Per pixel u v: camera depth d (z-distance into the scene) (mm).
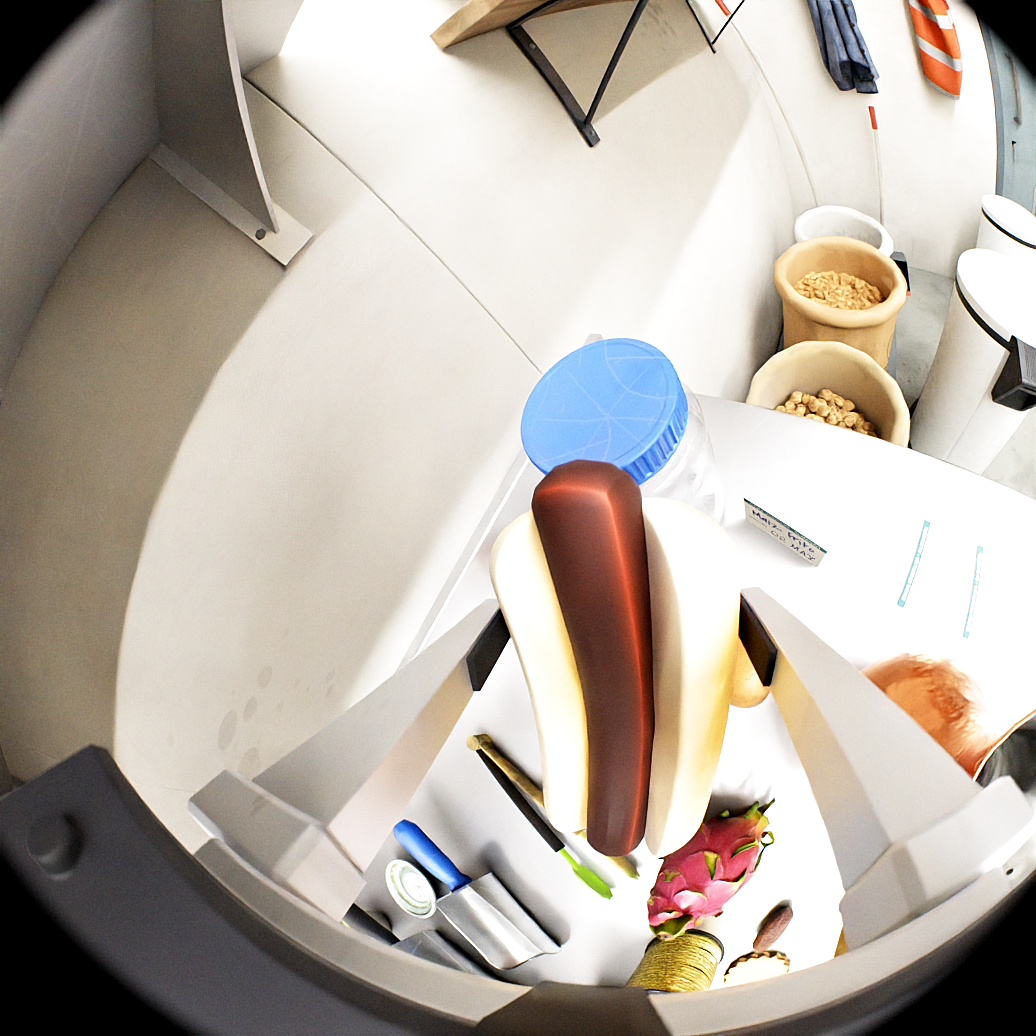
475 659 79
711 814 212
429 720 60
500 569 83
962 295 359
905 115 380
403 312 266
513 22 181
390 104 182
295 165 163
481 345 328
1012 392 290
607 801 91
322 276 213
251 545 230
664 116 399
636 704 84
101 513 138
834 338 629
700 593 62
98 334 112
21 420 76
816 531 274
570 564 73
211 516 203
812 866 132
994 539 151
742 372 919
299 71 121
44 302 70
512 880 254
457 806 332
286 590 258
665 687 78
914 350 891
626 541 70
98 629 137
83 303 96
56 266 65
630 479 73
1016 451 513
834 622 233
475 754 357
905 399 881
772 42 485
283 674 268
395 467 304
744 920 129
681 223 508
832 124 671
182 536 189
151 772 160
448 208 257
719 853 154
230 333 182
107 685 139
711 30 415
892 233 900
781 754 209
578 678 97
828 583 250
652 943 149
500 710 369
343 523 283
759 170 767
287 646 267
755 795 202
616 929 177
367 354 258
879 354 608
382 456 293
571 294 386
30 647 81
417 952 178
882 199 761
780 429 331
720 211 608
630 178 392
